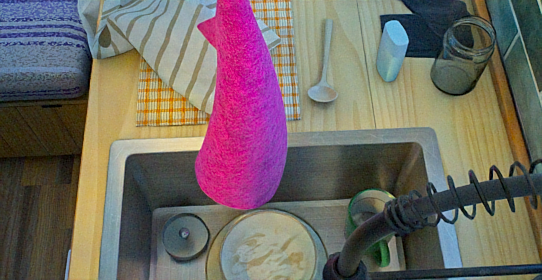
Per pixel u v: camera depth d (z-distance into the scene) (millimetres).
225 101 676
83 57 1529
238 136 712
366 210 1029
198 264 996
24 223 1779
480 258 799
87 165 863
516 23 878
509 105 891
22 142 1740
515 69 885
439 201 408
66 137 1727
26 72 1478
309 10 1001
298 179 974
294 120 900
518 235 815
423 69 945
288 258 977
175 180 954
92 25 1296
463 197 401
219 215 1037
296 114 900
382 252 923
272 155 781
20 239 1756
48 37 1521
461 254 802
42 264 1720
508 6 900
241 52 622
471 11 1001
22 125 1657
